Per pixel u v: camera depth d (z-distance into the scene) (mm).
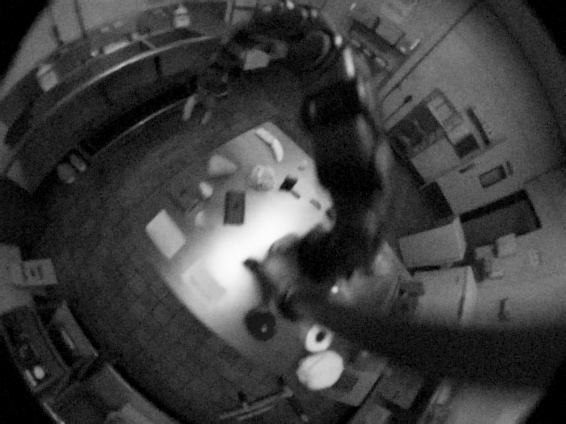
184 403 620
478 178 1673
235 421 678
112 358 524
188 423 516
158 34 694
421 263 1645
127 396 335
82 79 402
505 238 1042
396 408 823
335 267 219
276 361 376
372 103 95
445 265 2001
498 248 1107
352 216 145
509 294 670
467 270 1137
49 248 488
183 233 418
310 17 87
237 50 236
